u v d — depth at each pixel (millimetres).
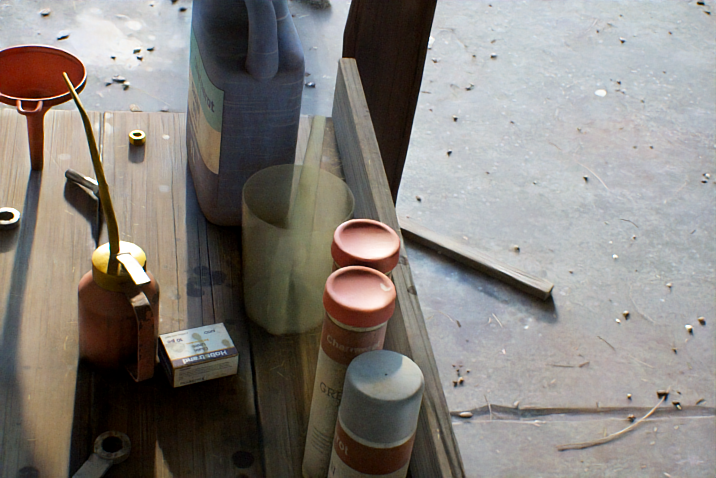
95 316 1181
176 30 3497
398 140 1982
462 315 2680
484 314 2692
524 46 3667
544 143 3262
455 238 2893
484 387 2515
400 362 985
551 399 2510
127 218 1432
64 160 1506
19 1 3520
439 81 3449
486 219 2967
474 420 2443
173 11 3581
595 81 3553
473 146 3210
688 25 3903
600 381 2569
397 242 1079
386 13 1827
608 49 3714
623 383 2573
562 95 3469
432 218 2944
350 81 1555
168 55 3385
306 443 1137
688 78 3632
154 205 1457
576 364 2602
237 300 1343
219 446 1177
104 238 1399
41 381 1216
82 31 3431
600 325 2710
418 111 3312
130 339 1199
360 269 1044
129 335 1196
